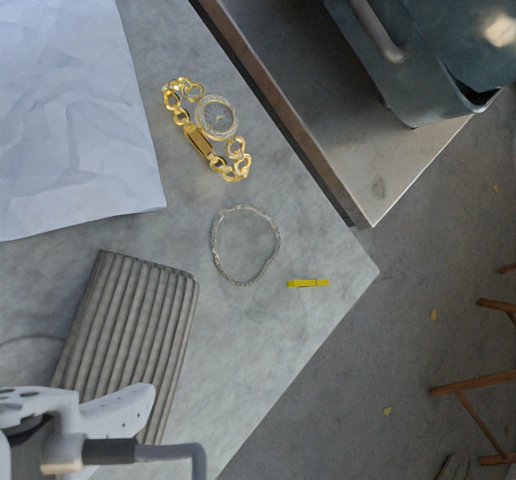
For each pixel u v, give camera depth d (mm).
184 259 316
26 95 269
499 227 1951
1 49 268
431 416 1583
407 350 1575
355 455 1399
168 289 280
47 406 132
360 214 509
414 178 554
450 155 1860
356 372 1451
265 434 1261
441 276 1721
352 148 510
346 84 521
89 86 280
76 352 253
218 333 320
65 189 268
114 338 261
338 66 519
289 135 518
